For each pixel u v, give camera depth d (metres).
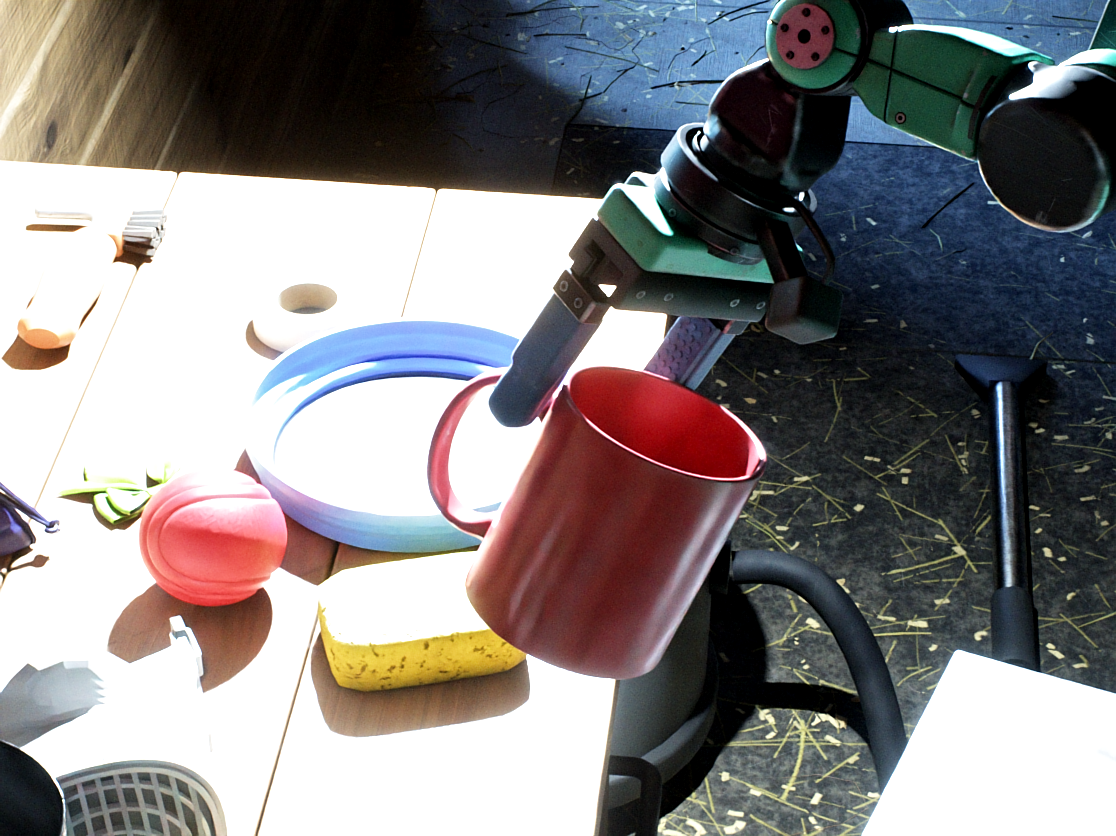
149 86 2.258
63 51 1.985
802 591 2.365
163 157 2.337
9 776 0.990
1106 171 0.853
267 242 1.607
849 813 2.446
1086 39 3.629
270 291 1.531
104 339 1.526
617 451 0.956
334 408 1.467
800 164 0.943
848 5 0.913
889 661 2.613
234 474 1.319
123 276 1.576
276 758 1.255
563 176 3.331
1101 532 2.777
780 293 0.927
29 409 1.470
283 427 1.452
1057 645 2.634
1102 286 3.145
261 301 1.522
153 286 1.568
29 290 1.563
